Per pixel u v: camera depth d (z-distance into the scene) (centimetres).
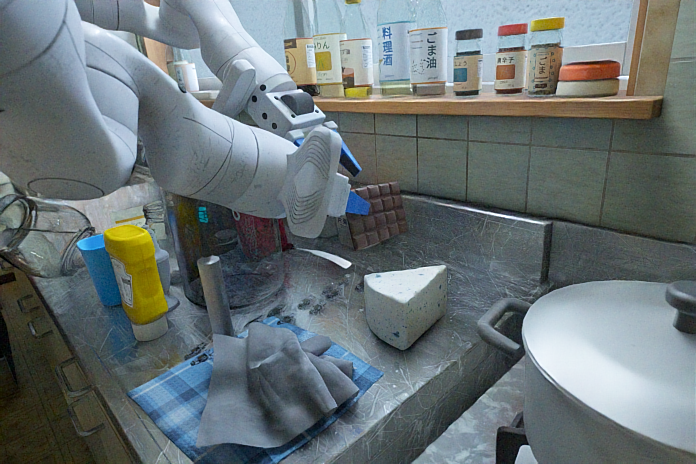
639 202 53.5
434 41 68.5
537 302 33.7
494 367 55.7
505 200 66.5
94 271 63.8
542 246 61.6
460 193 72.2
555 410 26.6
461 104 63.9
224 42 55.1
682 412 21.9
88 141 22.7
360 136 85.5
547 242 61.8
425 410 46.2
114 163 24.8
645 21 48.6
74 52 19.7
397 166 80.7
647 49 49.2
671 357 24.9
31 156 22.5
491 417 40.1
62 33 18.5
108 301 66.2
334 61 88.0
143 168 175.4
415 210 77.0
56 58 18.7
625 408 22.9
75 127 21.6
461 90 66.2
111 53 25.8
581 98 53.3
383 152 82.2
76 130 21.8
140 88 28.4
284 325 58.0
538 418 28.8
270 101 53.4
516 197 65.1
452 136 70.2
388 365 49.0
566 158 58.2
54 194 25.7
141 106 30.2
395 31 74.0
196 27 55.6
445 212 72.3
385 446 42.5
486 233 67.6
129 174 27.3
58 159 23.0
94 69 24.9
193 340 56.6
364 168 87.3
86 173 24.4
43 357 197.2
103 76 25.2
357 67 81.5
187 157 30.5
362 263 75.0
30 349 204.1
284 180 36.7
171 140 30.8
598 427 23.8
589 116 52.0
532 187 62.8
